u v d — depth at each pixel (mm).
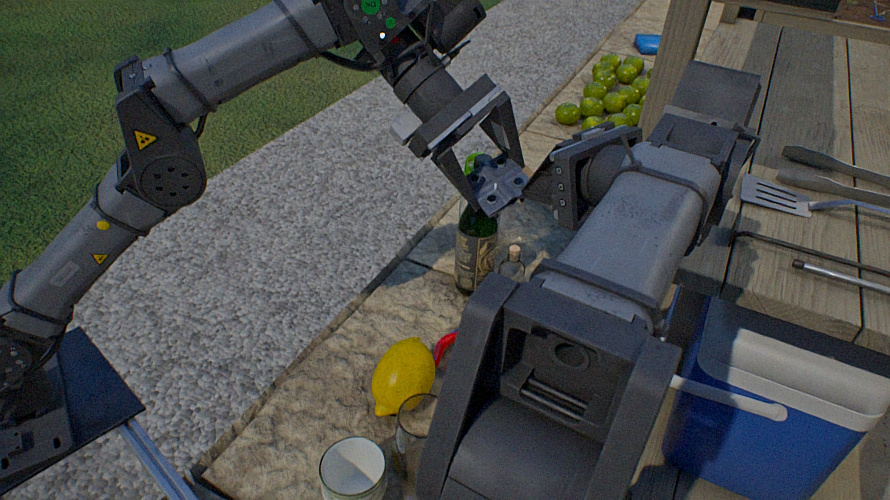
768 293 693
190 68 538
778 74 1243
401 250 1016
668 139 399
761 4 574
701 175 356
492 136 693
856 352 873
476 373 254
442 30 614
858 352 873
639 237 305
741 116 454
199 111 561
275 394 772
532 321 250
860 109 1123
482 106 621
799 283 710
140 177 557
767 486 1010
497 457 263
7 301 598
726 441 996
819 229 802
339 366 808
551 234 1069
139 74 542
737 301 712
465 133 666
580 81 1630
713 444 1014
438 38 616
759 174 910
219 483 668
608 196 340
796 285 707
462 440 281
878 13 3169
